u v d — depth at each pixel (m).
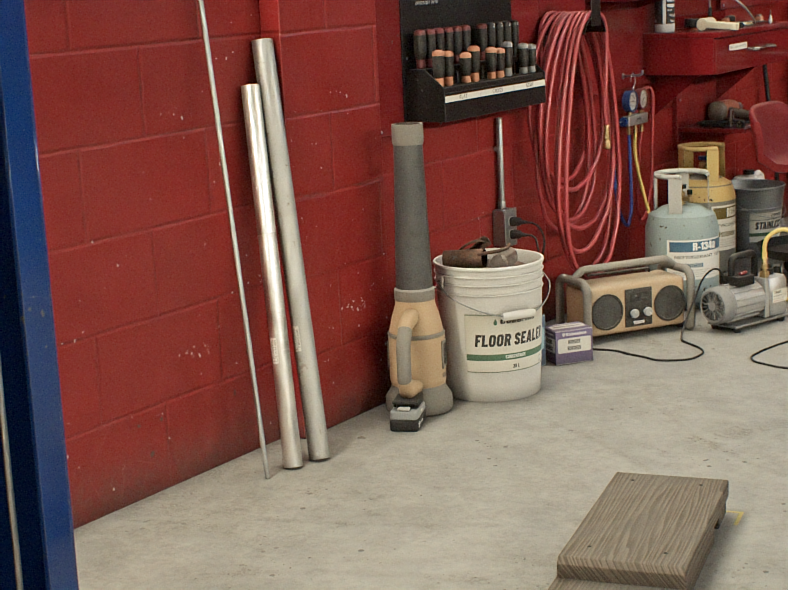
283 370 3.594
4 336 2.281
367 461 3.640
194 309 3.544
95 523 3.307
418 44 4.129
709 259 4.996
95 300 3.278
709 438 3.695
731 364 4.354
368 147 3.967
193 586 2.938
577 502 3.298
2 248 2.250
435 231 4.377
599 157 4.989
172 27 3.411
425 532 3.164
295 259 3.630
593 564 2.776
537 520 3.203
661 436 3.727
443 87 4.101
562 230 4.693
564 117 4.639
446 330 4.115
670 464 3.518
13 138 2.144
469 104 4.211
